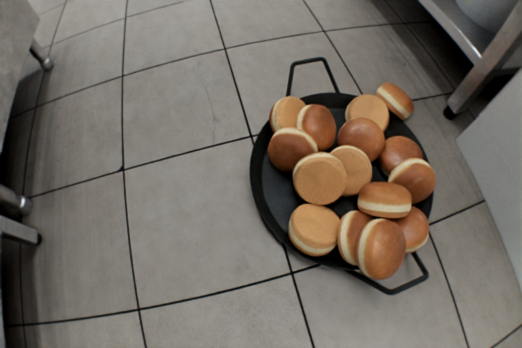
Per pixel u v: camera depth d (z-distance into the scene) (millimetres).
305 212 502
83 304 486
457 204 550
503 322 435
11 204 510
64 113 688
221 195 577
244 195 576
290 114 564
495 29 501
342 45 754
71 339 455
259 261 521
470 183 569
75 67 764
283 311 481
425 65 724
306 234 466
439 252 510
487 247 505
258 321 475
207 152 619
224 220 555
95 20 866
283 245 533
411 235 449
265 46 755
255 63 727
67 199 581
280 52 743
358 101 588
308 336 461
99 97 703
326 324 468
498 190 504
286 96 621
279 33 778
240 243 536
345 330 462
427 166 484
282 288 499
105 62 761
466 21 525
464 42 505
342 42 760
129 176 601
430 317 458
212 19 818
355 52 742
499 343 417
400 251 409
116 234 547
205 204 570
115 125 661
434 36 783
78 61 775
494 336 425
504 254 495
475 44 490
